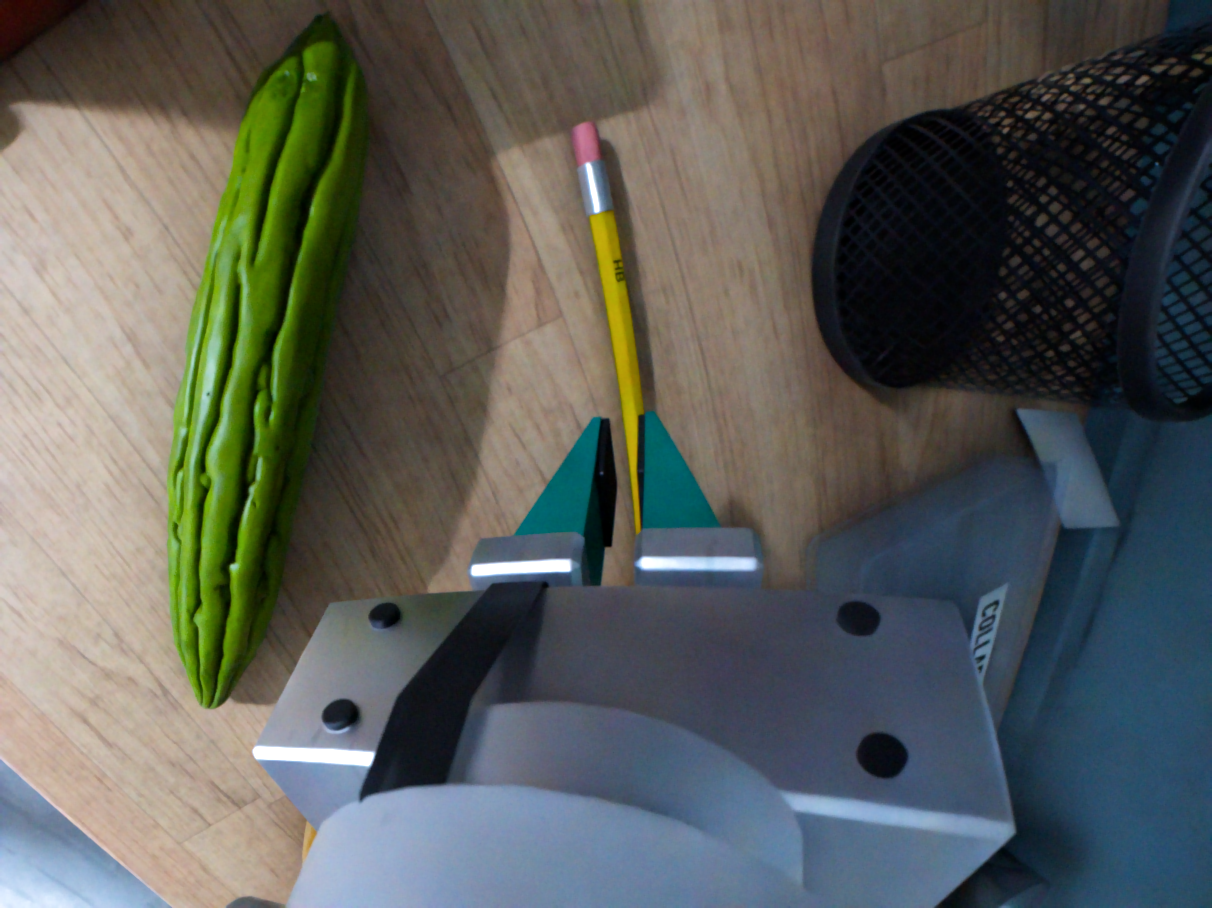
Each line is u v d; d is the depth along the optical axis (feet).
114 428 0.456
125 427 0.457
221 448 0.386
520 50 0.240
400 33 0.235
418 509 0.535
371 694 0.305
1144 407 0.174
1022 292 0.298
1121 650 0.475
